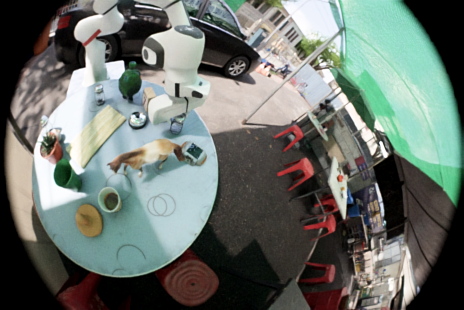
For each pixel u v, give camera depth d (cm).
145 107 43.2
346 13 38.6
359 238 258.0
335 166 180.3
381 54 44.6
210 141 56.6
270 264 116.8
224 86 241.4
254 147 197.9
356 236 275.2
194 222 37.2
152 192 34.3
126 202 28.2
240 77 316.2
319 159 357.6
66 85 55.9
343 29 65.7
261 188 166.0
